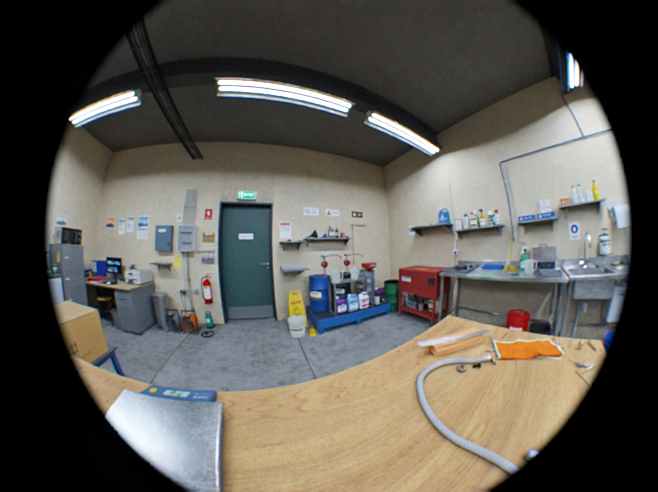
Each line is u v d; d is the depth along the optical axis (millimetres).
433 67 1085
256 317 2518
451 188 2288
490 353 317
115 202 1186
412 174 3083
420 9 436
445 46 757
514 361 225
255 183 2590
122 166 1222
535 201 1054
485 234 1775
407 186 3239
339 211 3278
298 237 2871
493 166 1557
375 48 992
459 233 2113
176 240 1891
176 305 1762
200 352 1230
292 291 2492
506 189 1414
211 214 2214
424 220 2867
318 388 335
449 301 2275
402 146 2951
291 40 863
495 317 1482
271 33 733
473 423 123
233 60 906
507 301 1364
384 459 112
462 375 282
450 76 1133
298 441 159
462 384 250
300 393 310
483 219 1687
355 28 768
